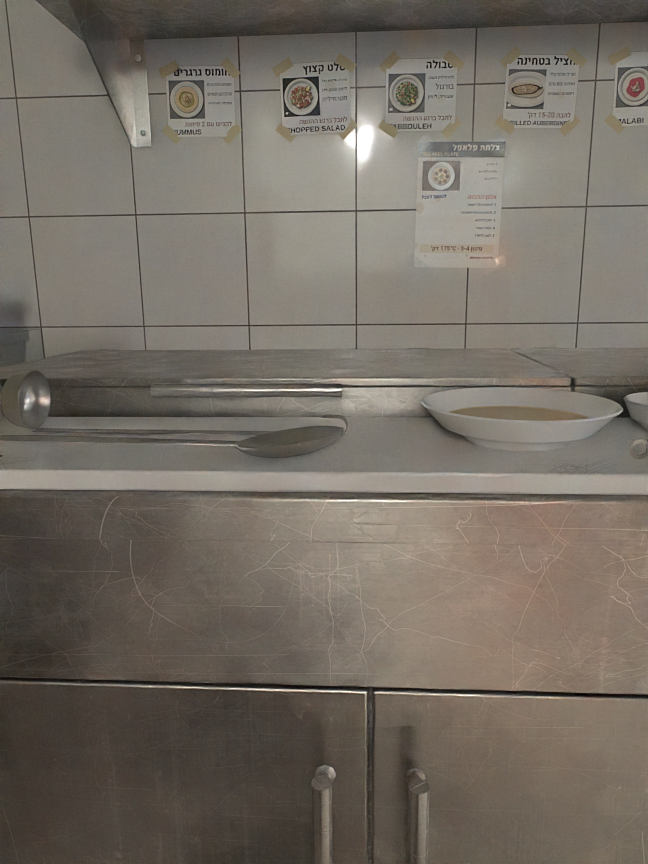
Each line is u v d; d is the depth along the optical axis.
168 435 0.672
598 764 0.587
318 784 0.555
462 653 0.571
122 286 1.194
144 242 1.174
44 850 0.647
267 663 0.585
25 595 0.585
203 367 0.883
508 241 1.135
